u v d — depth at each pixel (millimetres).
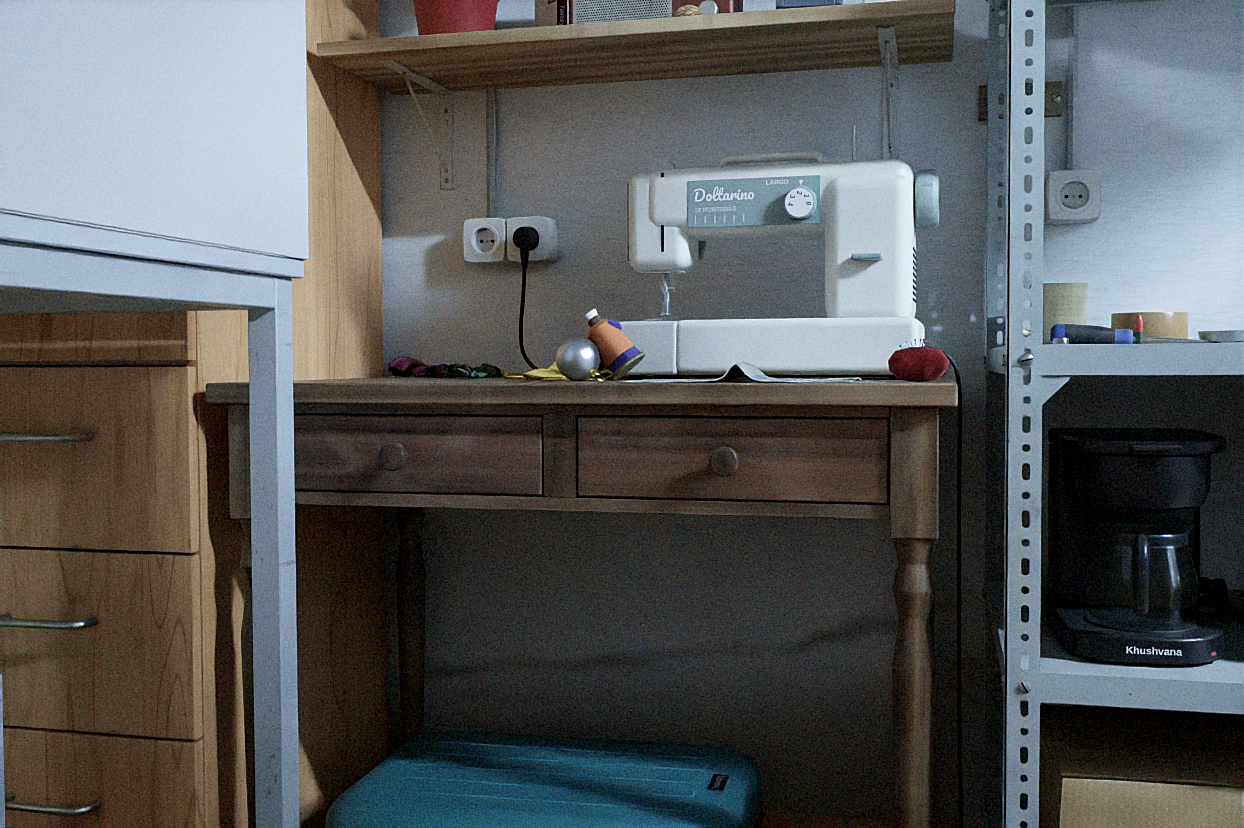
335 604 1885
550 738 1847
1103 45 1779
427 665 2069
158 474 1529
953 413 1848
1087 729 1485
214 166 1211
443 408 1463
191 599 1524
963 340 1841
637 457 1406
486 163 2012
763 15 1623
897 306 1534
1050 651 1379
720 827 1509
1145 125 1770
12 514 1582
